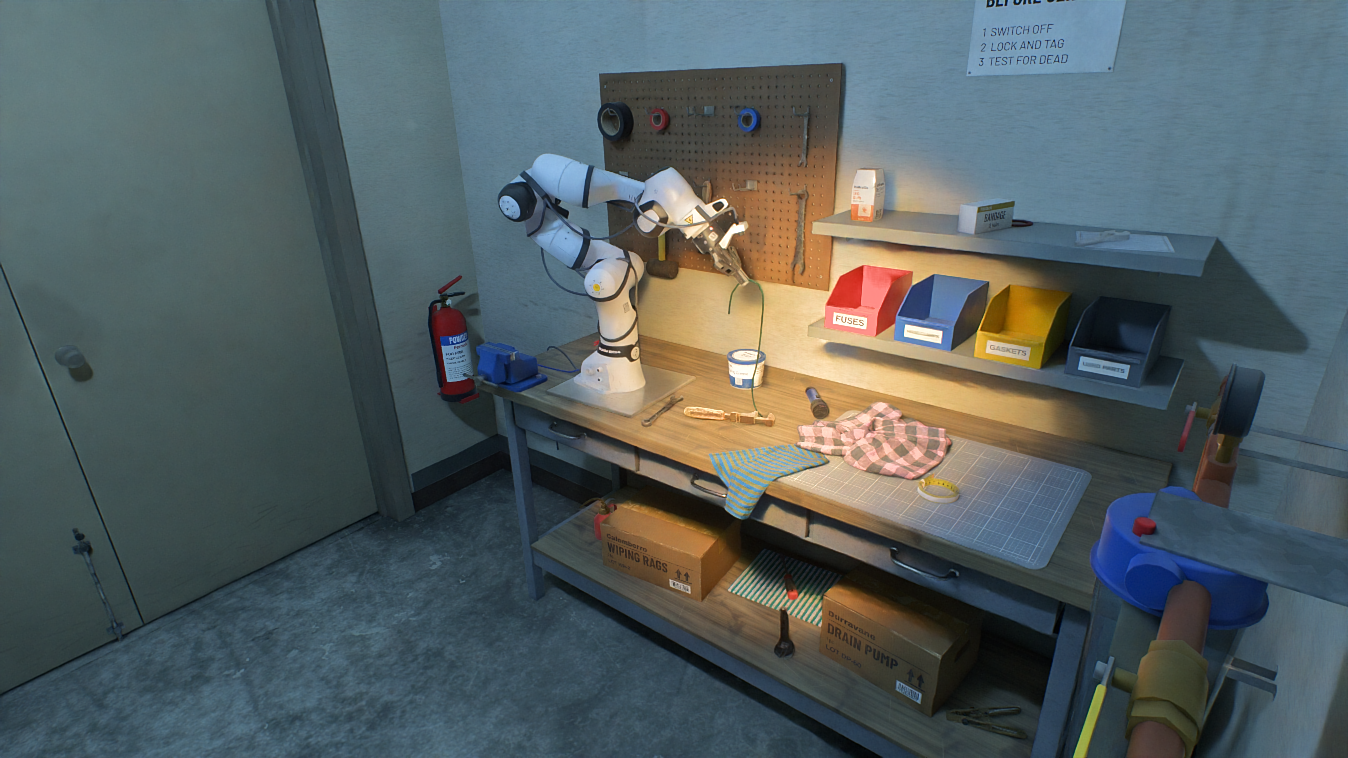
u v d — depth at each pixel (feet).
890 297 5.928
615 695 7.234
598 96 7.872
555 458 10.594
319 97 8.126
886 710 5.973
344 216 8.652
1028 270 5.685
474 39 8.815
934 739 5.699
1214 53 4.578
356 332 9.170
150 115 7.326
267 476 9.090
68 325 7.192
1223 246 4.864
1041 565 4.371
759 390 6.973
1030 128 5.359
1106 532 2.103
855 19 5.900
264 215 8.375
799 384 7.080
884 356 6.713
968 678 6.262
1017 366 5.180
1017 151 5.463
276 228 8.509
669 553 7.261
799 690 6.214
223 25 7.640
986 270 5.886
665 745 6.672
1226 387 2.167
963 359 5.411
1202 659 1.620
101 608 7.980
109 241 7.297
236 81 7.850
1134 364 4.734
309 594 8.835
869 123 6.102
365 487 10.213
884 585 6.432
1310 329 4.717
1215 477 2.304
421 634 8.127
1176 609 1.771
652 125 7.321
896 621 6.005
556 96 8.264
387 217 9.125
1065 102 5.168
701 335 8.046
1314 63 4.309
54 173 6.850
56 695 7.453
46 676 7.704
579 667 7.596
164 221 7.624
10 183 6.627
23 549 7.316
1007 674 6.291
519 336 10.190
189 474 8.374
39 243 6.880
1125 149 5.034
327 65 8.155
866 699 6.084
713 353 7.956
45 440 7.256
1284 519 4.647
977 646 6.299
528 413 7.420
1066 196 5.354
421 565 9.306
